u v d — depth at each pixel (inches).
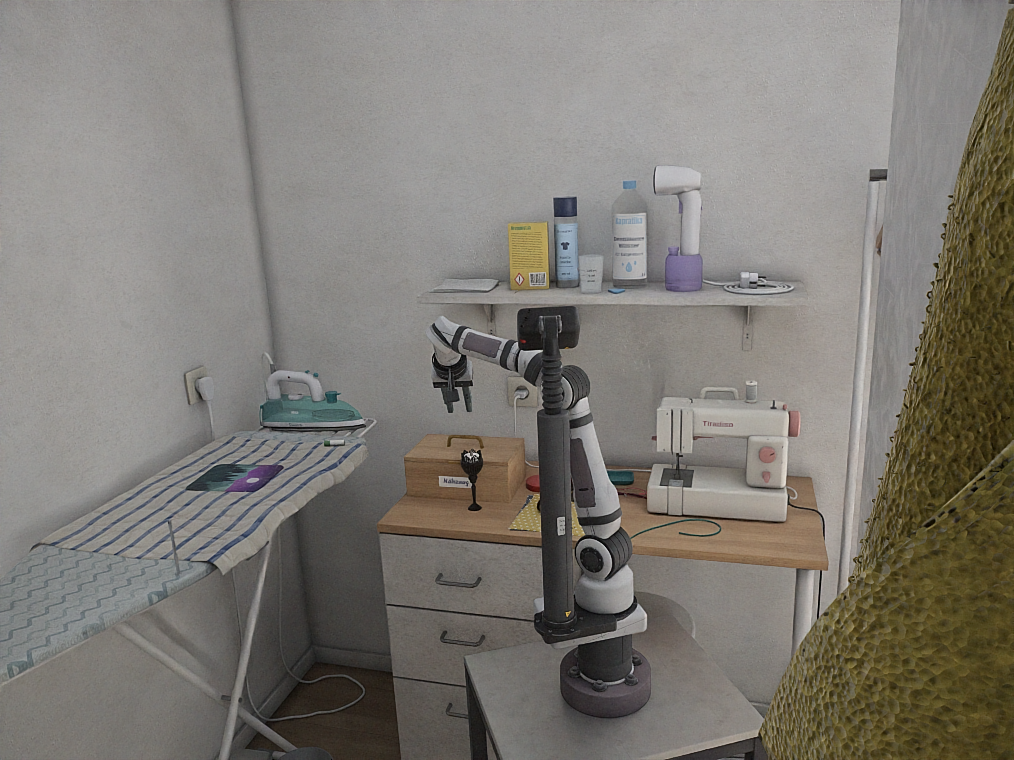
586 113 77.17
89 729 68.04
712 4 71.73
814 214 74.33
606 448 86.18
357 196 85.68
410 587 76.45
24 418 60.81
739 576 86.23
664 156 76.39
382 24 79.93
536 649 65.43
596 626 55.01
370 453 94.13
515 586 73.35
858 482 80.10
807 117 72.24
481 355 58.27
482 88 79.10
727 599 87.34
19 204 59.76
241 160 86.29
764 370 79.49
